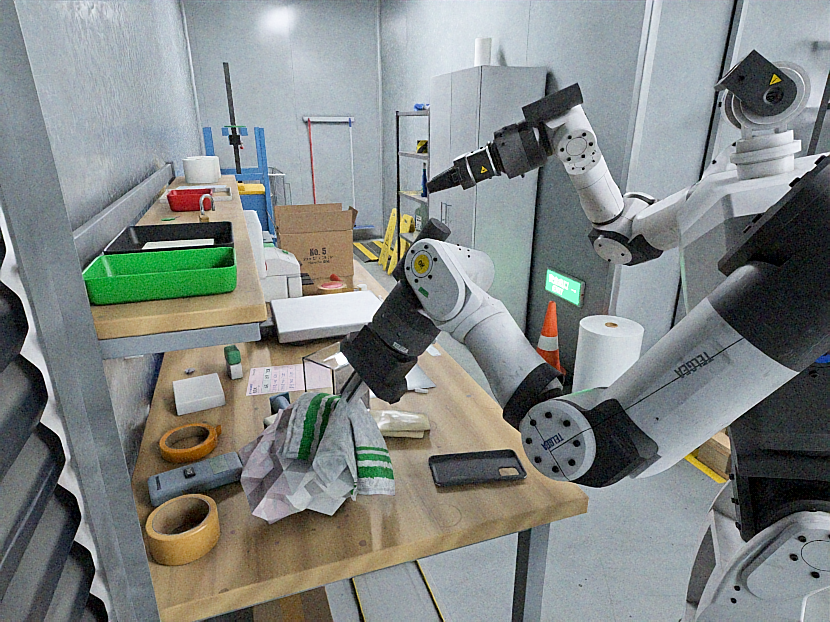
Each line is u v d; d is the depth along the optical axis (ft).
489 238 10.764
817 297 1.240
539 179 10.738
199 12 17.762
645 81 7.894
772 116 1.711
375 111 20.651
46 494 1.626
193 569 2.445
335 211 6.737
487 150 2.957
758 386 1.371
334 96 19.982
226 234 3.043
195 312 1.914
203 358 4.632
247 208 14.102
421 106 14.239
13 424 1.464
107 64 4.272
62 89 2.949
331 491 2.579
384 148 20.959
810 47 8.449
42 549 1.603
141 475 3.098
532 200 10.797
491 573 5.852
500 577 5.802
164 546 2.423
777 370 1.338
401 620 4.575
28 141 1.545
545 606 5.461
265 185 13.934
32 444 1.651
